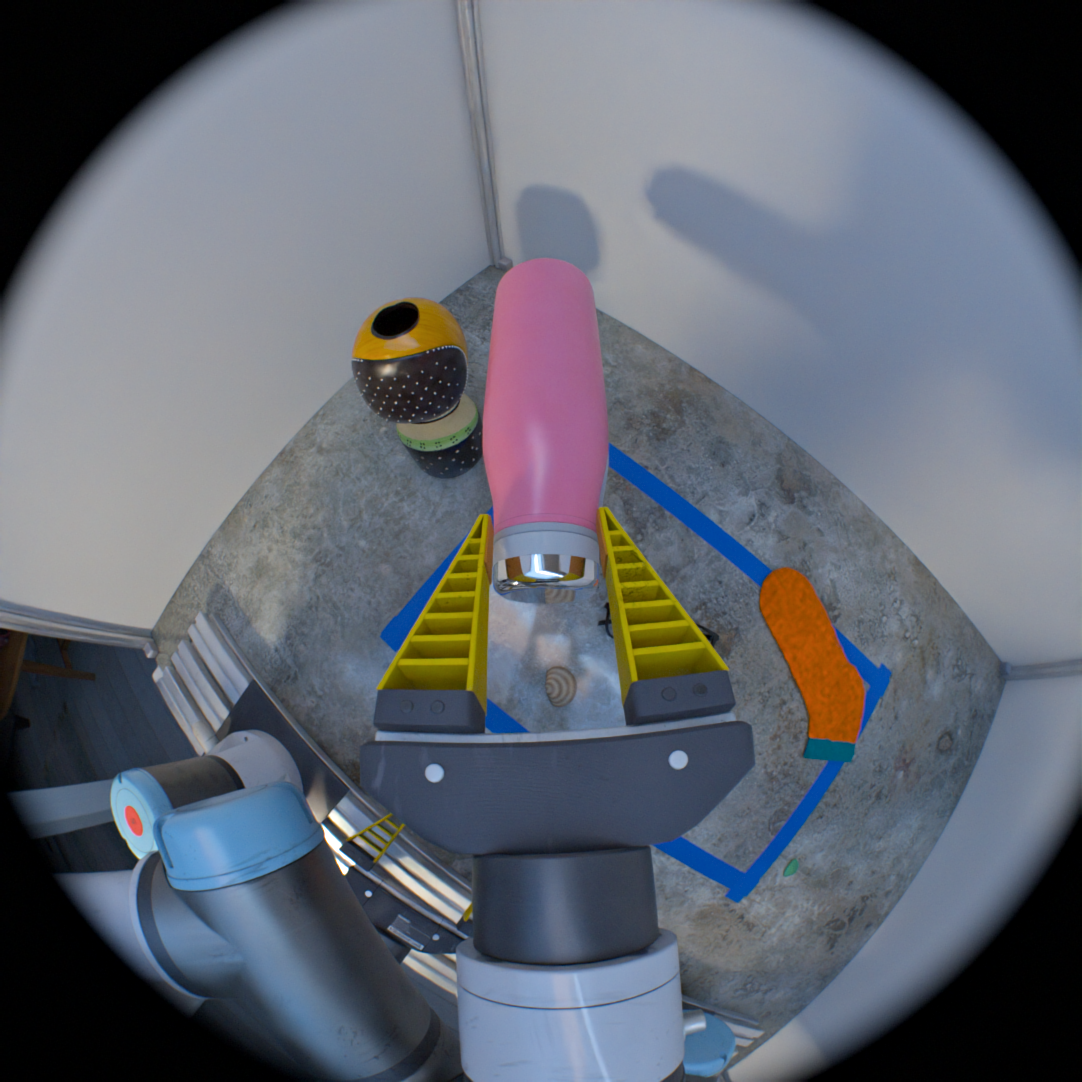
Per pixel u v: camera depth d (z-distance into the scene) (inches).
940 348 10.41
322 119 9.40
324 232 14.13
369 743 4.47
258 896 2.75
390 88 10.09
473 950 2.96
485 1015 2.11
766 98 7.43
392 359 12.04
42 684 46.71
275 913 2.75
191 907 2.33
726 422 21.45
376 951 3.42
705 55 7.02
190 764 10.38
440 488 20.48
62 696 46.63
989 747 14.98
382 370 12.25
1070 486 7.96
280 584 19.19
